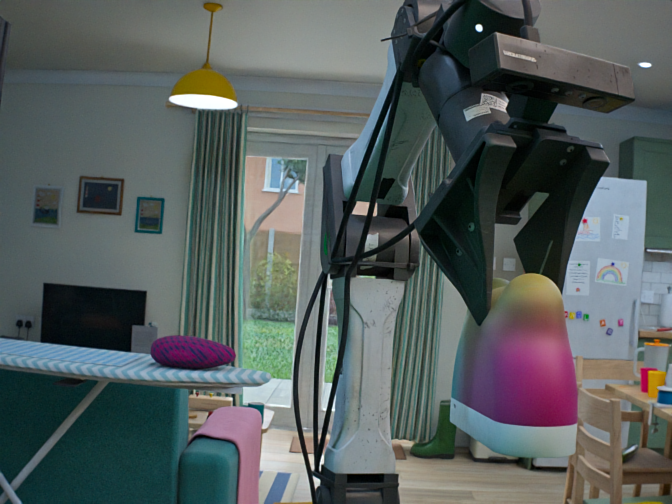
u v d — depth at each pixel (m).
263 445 5.015
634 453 3.174
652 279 5.346
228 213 5.355
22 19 4.170
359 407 0.770
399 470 4.605
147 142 5.476
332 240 0.784
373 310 0.782
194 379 1.936
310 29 4.201
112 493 2.304
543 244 0.556
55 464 2.310
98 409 2.308
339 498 0.751
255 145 5.654
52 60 5.153
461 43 0.545
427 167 5.273
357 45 4.457
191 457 2.320
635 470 2.996
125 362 2.005
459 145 0.553
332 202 0.796
